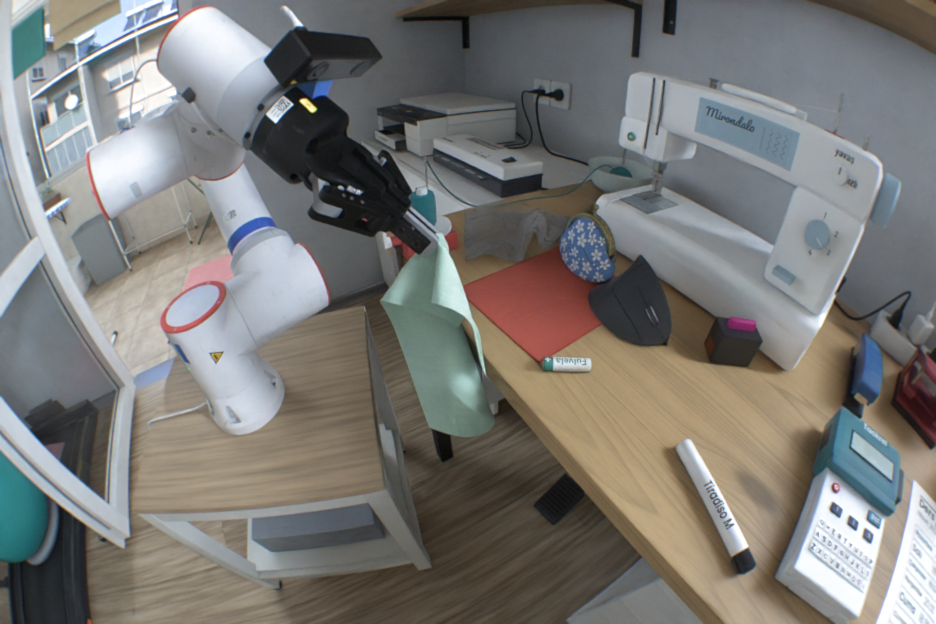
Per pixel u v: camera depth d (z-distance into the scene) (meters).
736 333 0.344
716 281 0.402
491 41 1.109
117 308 1.676
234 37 0.194
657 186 0.521
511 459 1.072
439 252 0.297
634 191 0.560
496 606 0.735
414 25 1.104
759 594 0.176
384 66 1.151
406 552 0.667
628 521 0.248
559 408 0.334
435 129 0.975
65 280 0.762
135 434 1.019
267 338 0.496
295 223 1.315
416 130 0.964
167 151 0.244
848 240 0.248
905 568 0.124
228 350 0.441
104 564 0.582
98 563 0.572
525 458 1.073
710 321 0.425
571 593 0.751
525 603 0.739
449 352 0.358
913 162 0.269
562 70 0.915
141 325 1.544
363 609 0.712
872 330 0.381
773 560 0.195
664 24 0.578
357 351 0.651
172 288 1.820
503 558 0.836
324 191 0.223
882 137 0.310
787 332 0.329
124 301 1.734
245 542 0.805
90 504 0.558
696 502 0.250
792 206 0.299
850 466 0.203
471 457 1.079
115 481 0.752
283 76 0.177
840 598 0.128
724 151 0.357
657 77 0.394
